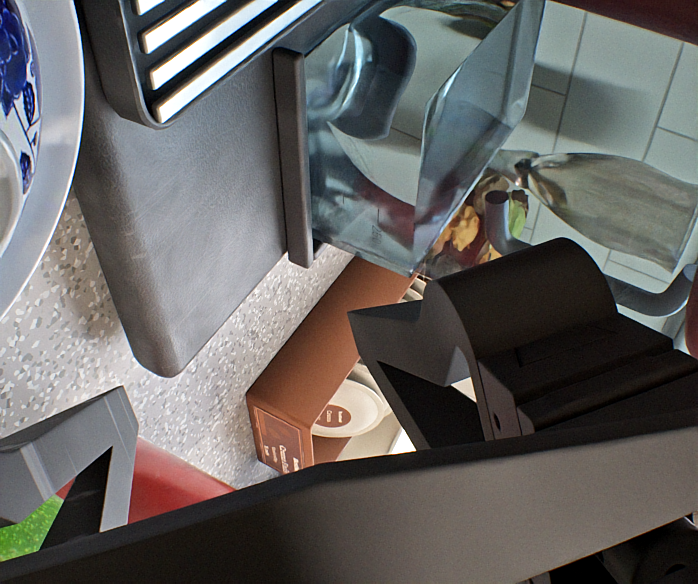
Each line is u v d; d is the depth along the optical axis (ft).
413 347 0.369
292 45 0.864
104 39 0.555
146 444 1.004
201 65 0.691
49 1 0.396
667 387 0.226
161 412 1.130
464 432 0.409
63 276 0.808
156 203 0.752
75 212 0.786
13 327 0.765
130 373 1.009
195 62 0.690
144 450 0.980
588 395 0.232
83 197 0.718
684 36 0.780
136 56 0.622
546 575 0.268
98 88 0.613
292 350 1.455
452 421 0.418
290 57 0.817
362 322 0.479
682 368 0.233
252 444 1.525
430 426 0.418
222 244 0.906
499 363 0.271
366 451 1.830
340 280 1.578
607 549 0.237
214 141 0.801
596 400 0.230
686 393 0.218
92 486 0.437
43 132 0.445
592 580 0.262
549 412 0.231
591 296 0.285
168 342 0.886
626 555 0.226
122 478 0.462
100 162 0.666
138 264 0.774
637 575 0.220
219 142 0.811
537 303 0.284
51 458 0.375
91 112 0.624
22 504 0.331
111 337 0.937
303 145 0.910
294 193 0.975
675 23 0.771
